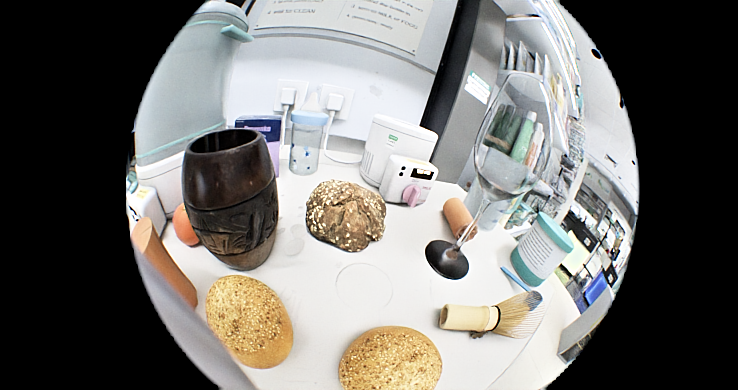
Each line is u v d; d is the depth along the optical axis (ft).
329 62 1.002
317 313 0.317
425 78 1.273
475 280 0.543
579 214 8.138
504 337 0.285
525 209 2.004
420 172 0.819
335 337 0.273
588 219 6.701
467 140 1.366
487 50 0.891
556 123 1.118
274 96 1.003
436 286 0.494
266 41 0.688
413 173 0.810
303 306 0.319
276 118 0.649
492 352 0.240
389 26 0.904
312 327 0.277
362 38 0.946
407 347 0.215
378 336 0.247
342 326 0.307
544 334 1.597
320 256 0.485
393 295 0.433
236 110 0.913
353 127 1.369
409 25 0.921
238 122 0.511
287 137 1.202
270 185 0.309
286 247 0.462
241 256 0.257
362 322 0.332
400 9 0.804
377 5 0.749
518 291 0.490
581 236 4.069
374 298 0.410
